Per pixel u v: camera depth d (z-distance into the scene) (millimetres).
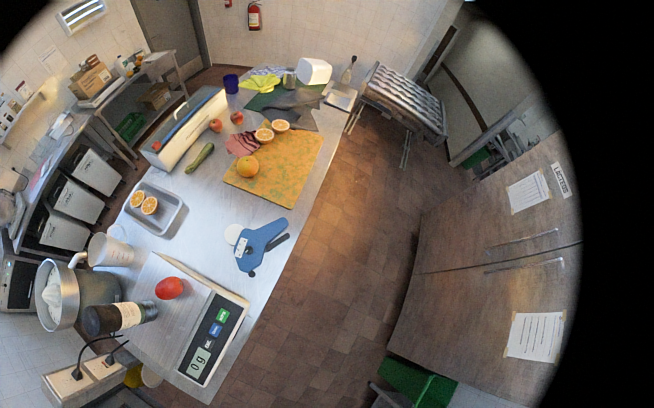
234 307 445
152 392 1170
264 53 1775
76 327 1246
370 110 1930
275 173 612
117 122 1521
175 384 460
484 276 514
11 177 553
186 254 562
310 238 1497
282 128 621
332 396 1174
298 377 1234
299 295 1393
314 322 1342
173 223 587
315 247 1479
